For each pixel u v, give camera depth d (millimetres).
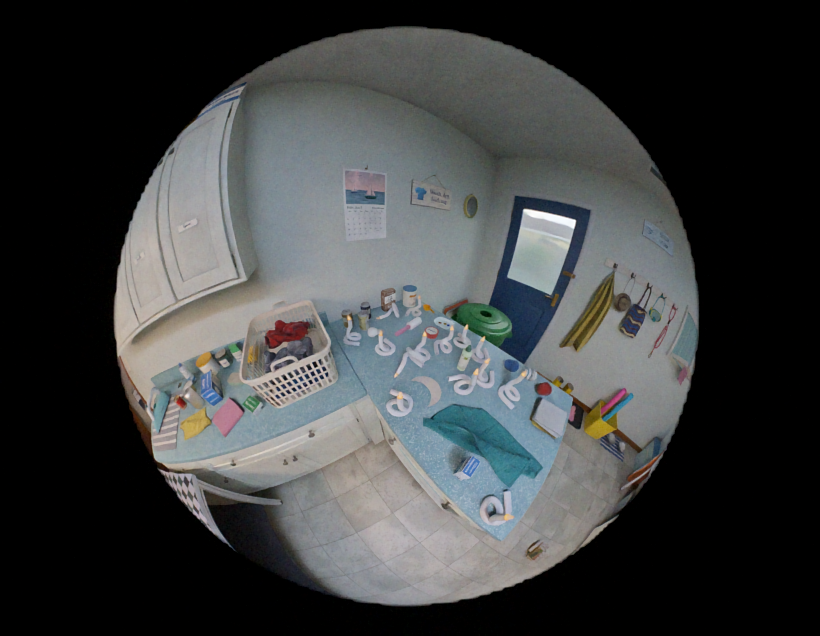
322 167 577
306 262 785
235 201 324
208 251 284
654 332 432
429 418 528
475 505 271
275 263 679
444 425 501
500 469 347
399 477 882
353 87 339
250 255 501
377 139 628
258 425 416
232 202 300
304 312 868
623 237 568
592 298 982
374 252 1020
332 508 618
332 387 628
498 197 1407
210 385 402
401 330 940
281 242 652
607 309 823
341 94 348
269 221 565
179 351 405
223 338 613
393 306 1067
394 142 685
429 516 627
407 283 1337
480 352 814
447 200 1135
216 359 587
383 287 1205
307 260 784
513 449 406
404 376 706
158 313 182
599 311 883
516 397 574
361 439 903
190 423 256
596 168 487
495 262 1753
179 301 255
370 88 377
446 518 605
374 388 644
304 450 595
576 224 911
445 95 432
